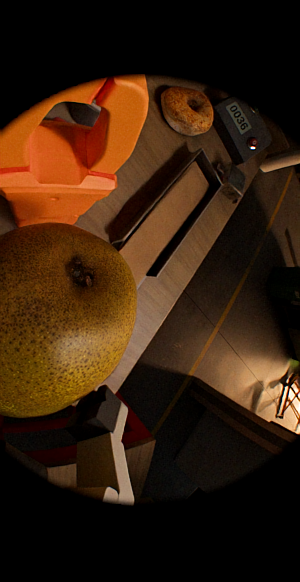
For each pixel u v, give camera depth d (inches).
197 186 11.00
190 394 59.53
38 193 3.20
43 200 3.61
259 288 79.18
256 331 82.79
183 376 59.23
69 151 3.19
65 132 3.10
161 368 53.60
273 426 39.25
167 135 10.13
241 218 66.03
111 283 2.50
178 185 10.22
